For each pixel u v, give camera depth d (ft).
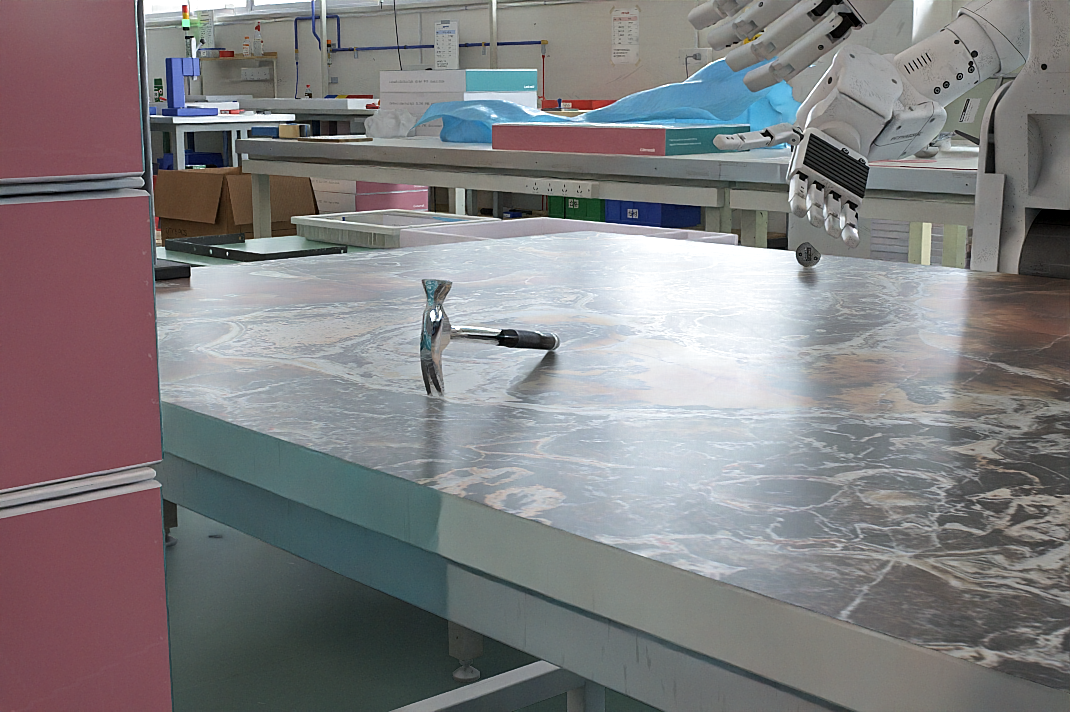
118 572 1.428
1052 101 4.629
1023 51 5.495
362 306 3.988
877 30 21.628
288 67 34.634
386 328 3.627
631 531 1.974
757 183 12.779
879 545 1.907
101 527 1.410
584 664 2.032
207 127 22.920
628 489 2.178
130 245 1.403
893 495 2.137
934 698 1.561
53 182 1.351
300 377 3.026
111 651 1.434
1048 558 1.849
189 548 9.949
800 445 2.434
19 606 1.366
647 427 2.568
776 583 1.765
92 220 1.375
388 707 7.390
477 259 5.038
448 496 2.166
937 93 5.489
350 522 2.431
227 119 23.008
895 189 11.573
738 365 3.125
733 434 2.513
